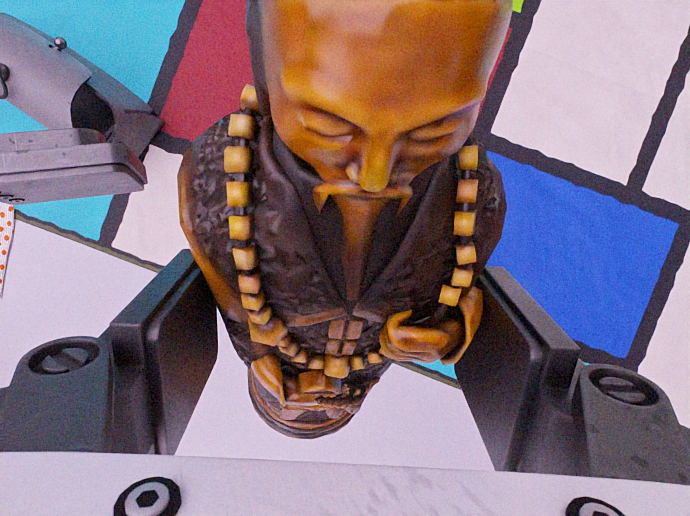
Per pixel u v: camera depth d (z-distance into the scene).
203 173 0.077
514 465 0.084
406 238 0.072
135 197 0.434
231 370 0.438
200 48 0.430
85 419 0.055
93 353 0.072
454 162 0.073
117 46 0.430
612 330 0.434
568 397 0.074
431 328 0.084
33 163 0.106
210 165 0.076
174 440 0.086
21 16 0.430
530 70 0.428
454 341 0.090
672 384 0.435
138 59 0.431
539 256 0.432
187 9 0.429
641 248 0.432
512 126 0.430
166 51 0.430
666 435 0.059
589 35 0.427
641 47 0.427
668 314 0.433
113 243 0.435
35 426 0.053
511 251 0.432
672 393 0.435
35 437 0.052
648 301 0.433
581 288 0.433
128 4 0.429
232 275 0.080
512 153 0.430
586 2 0.426
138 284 0.437
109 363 0.067
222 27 0.429
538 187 0.431
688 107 0.428
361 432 0.439
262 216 0.070
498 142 0.430
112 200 0.434
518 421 0.080
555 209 0.431
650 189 0.430
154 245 0.435
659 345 0.434
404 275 0.076
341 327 0.089
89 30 0.430
